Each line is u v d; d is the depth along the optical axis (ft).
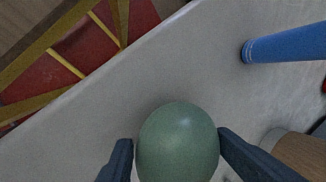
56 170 0.288
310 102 0.649
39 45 0.466
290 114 0.610
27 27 0.375
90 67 3.033
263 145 0.572
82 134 0.285
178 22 0.287
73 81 2.994
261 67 0.434
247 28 0.362
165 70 0.310
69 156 0.289
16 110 0.865
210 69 0.358
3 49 0.371
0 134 2.445
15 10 0.357
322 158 0.408
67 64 2.489
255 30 0.375
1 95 2.611
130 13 2.996
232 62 0.380
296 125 0.671
